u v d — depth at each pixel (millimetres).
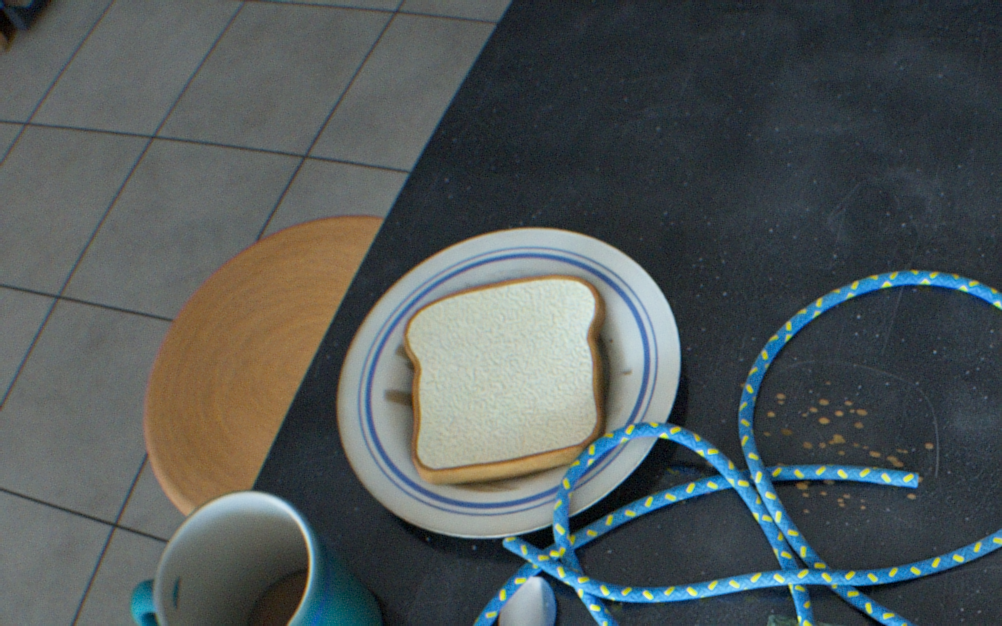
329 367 650
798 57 724
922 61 724
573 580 593
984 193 691
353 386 627
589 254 654
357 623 560
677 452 635
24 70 1894
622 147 699
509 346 634
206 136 1822
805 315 655
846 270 672
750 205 686
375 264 672
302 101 1842
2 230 1768
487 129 704
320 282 986
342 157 1800
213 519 527
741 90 714
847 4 740
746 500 618
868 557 618
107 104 1855
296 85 1854
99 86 1871
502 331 637
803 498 628
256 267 989
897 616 597
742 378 650
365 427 620
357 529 619
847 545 620
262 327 972
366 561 614
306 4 1922
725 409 644
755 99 712
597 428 613
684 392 646
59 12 1944
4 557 1575
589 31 731
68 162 1813
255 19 1912
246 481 924
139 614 520
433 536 619
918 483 632
